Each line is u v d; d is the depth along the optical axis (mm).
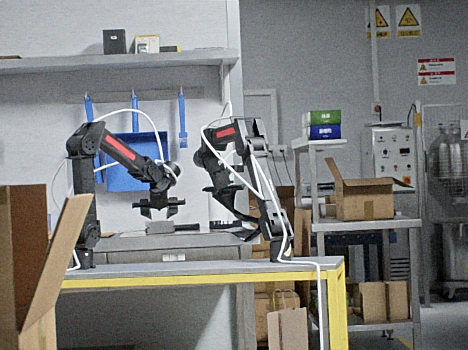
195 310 4591
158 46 4529
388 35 9677
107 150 3783
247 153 3713
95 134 3708
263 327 6267
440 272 9119
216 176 3960
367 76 9673
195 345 4590
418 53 9688
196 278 3495
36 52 4573
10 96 4569
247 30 9640
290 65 9651
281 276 3459
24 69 4419
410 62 9686
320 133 6294
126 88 4585
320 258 3687
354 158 9666
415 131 8874
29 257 2033
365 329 6306
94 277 3539
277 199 3657
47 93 4574
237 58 4386
